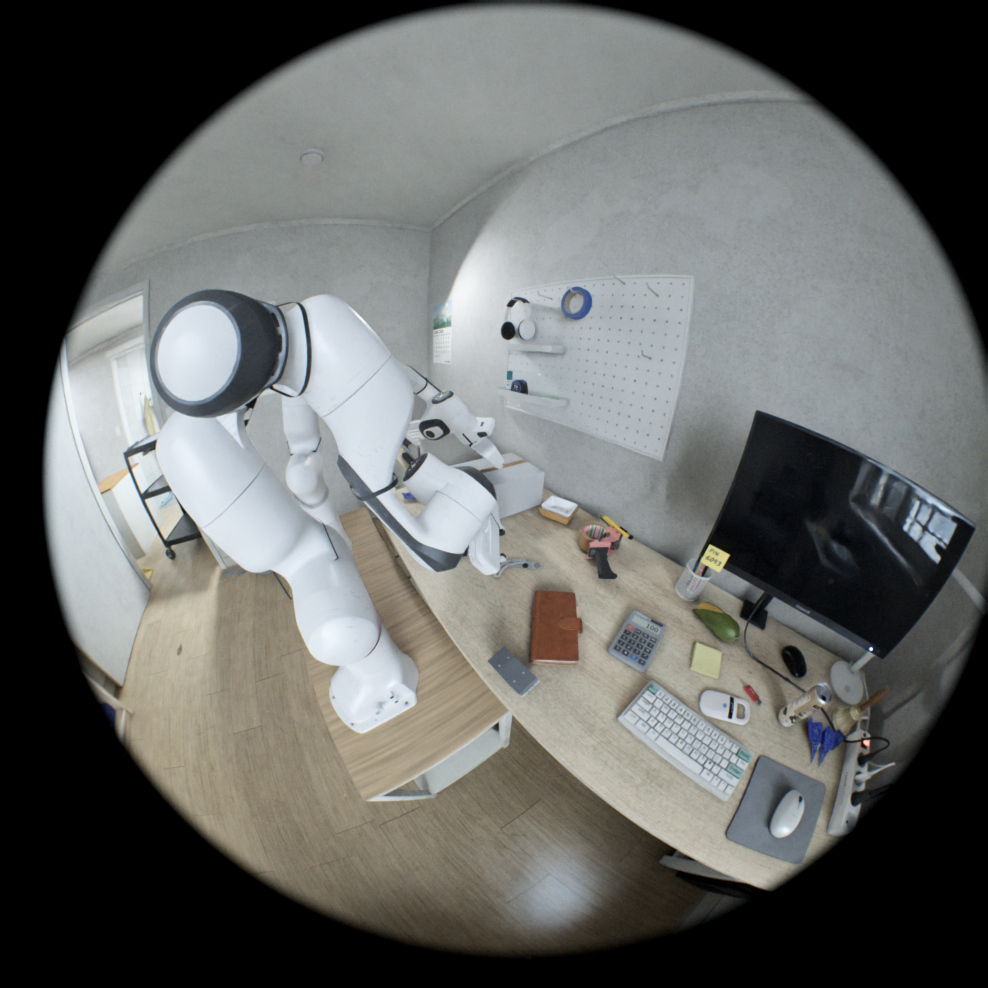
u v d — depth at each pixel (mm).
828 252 213
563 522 941
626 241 598
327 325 180
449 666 515
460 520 394
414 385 785
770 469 353
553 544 846
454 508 394
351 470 262
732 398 551
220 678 580
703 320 540
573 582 702
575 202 646
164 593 747
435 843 339
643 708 367
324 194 660
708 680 409
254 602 1069
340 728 324
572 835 399
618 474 905
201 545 1284
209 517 143
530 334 952
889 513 175
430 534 370
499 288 1078
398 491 1075
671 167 372
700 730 302
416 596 688
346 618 236
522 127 459
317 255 1006
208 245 467
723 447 605
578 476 1052
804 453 299
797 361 389
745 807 135
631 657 478
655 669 457
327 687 396
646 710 361
